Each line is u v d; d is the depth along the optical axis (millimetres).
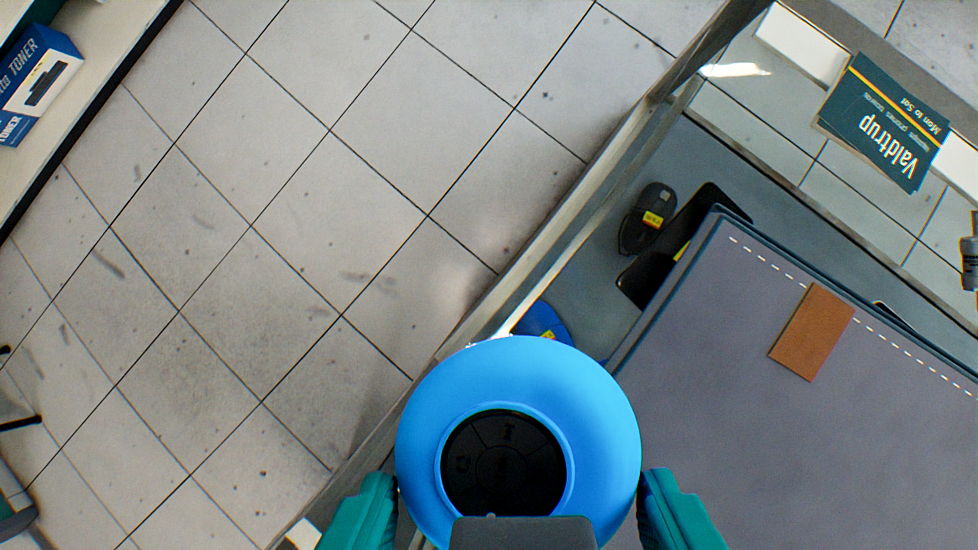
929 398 249
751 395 285
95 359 1411
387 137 1389
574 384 180
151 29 1609
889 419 254
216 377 1318
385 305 1275
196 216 1455
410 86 1411
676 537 131
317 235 1363
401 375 1217
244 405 1280
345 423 1212
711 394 292
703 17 1270
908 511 231
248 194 1437
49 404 1402
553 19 1365
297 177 1418
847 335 278
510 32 1384
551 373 184
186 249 1436
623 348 329
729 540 259
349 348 1264
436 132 1363
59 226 1554
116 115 1605
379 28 1473
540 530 106
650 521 146
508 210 1269
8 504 1268
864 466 249
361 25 1488
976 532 211
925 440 242
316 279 1332
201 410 1300
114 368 1388
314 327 1299
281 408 1257
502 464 173
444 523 172
